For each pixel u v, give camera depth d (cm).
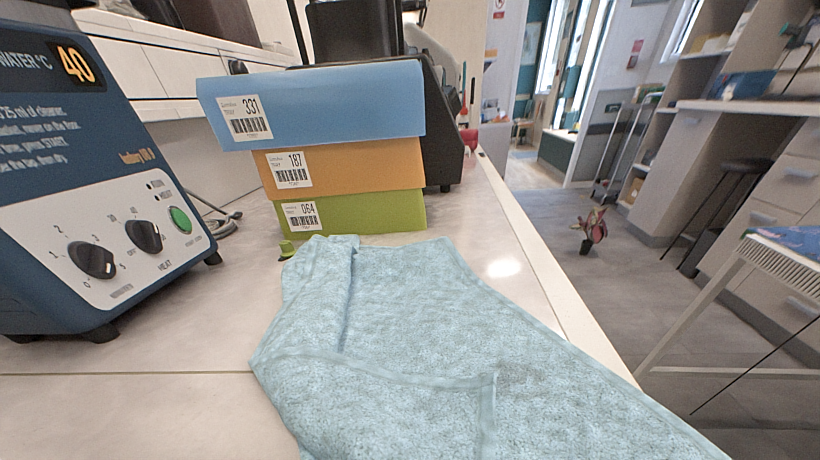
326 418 11.3
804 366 142.1
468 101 206.7
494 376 14.0
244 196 55.0
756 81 179.7
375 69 24.2
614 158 381.4
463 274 24.2
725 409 126.9
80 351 20.7
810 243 66.3
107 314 20.6
